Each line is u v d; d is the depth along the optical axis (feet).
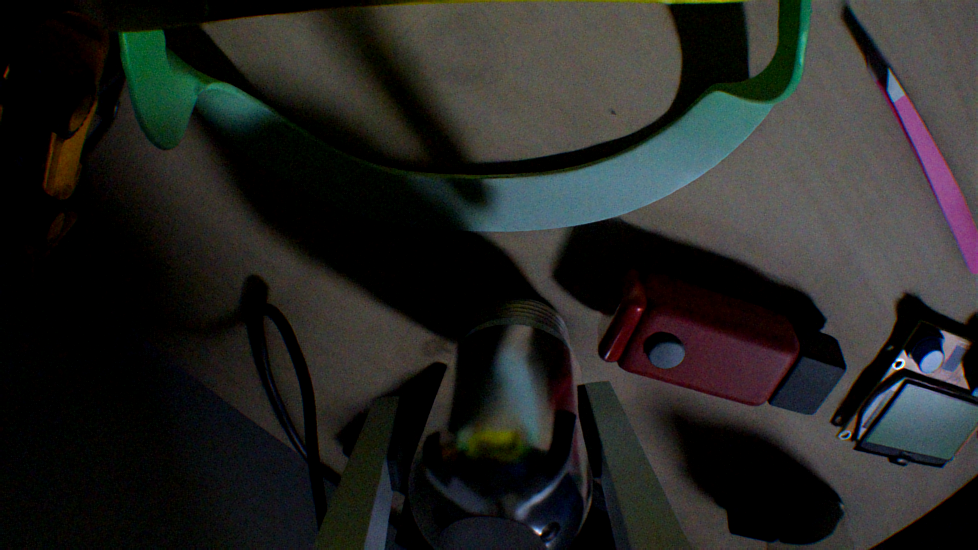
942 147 0.633
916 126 0.585
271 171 0.734
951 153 0.634
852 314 0.760
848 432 0.844
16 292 0.851
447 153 0.711
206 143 0.732
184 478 0.915
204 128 0.723
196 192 0.768
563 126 0.682
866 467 0.897
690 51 0.625
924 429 0.806
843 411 0.842
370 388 0.901
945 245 0.695
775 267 0.739
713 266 0.748
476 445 0.595
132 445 0.881
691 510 0.971
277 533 0.975
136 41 0.520
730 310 0.720
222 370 0.918
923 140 0.594
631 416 0.879
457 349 0.744
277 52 0.669
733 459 0.906
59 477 0.765
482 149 0.705
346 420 0.940
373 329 0.847
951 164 0.641
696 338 0.709
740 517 0.888
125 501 0.824
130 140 0.739
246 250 0.804
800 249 0.724
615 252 0.752
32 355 0.826
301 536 1.001
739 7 0.595
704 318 0.703
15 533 0.651
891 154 0.649
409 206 0.733
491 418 0.614
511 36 0.639
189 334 0.890
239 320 0.865
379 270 0.799
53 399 0.820
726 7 0.597
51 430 0.793
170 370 0.998
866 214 0.690
